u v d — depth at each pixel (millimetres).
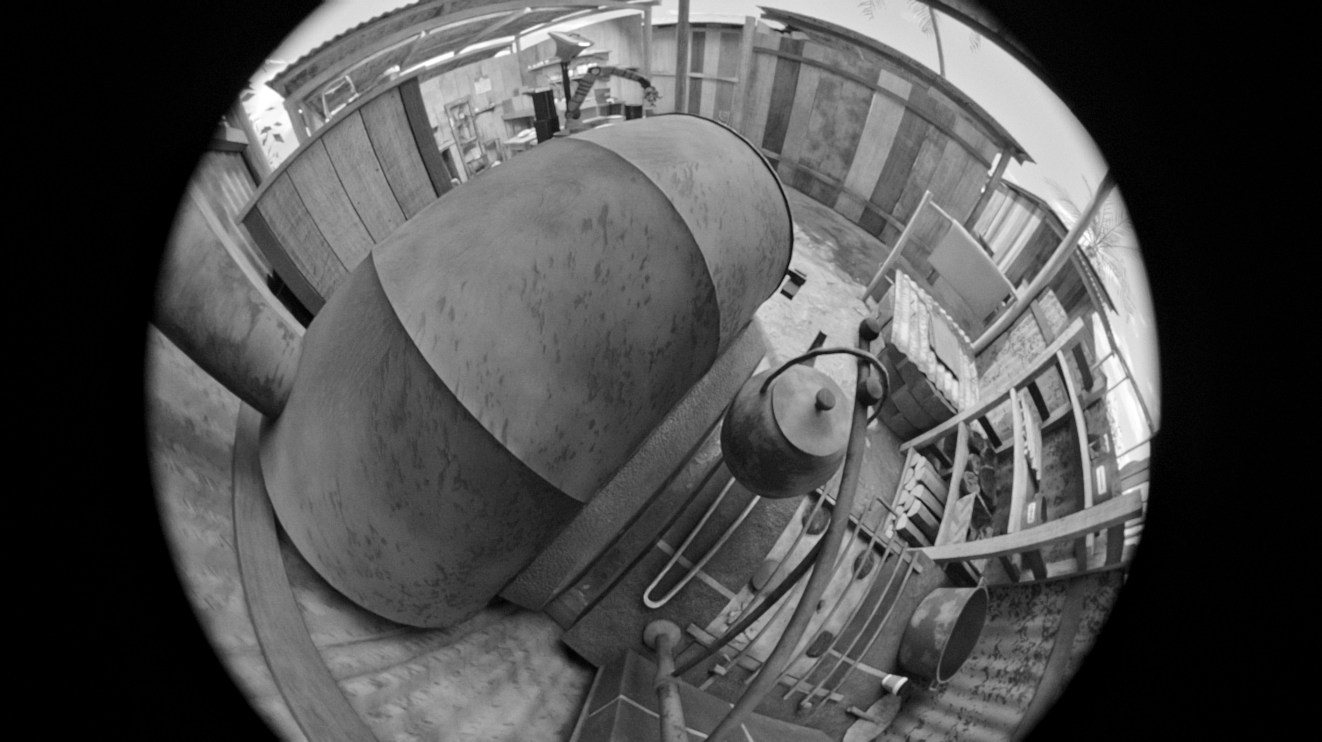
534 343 235
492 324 214
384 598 149
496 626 413
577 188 247
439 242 194
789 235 481
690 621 480
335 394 139
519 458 243
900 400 1126
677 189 298
